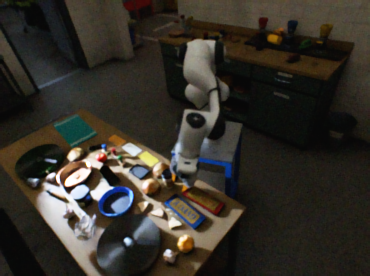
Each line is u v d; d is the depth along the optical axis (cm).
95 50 469.3
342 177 227.2
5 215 232.2
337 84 245.1
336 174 230.3
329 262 173.8
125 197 132.6
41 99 398.2
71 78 448.9
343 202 207.8
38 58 544.9
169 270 102.4
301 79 213.5
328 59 220.3
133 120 328.3
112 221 122.6
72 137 178.1
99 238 111.4
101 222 122.8
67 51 485.9
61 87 424.6
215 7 291.1
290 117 241.5
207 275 157.6
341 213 200.5
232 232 133.8
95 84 420.8
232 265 158.8
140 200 130.7
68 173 150.7
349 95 245.0
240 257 181.6
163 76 419.1
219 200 124.7
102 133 178.7
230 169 149.5
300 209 206.5
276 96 239.3
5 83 383.1
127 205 128.6
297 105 229.5
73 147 169.3
